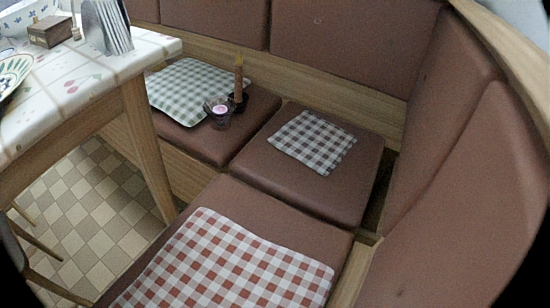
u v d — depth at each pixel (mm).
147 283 316
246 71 915
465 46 231
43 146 275
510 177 86
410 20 528
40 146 270
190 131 658
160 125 670
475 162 137
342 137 677
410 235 206
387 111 721
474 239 96
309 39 695
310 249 430
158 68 860
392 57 600
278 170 581
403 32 553
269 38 759
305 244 438
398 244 227
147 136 462
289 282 348
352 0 579
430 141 279
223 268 359
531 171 71
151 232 846
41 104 229
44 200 825
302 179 564
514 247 59
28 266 286
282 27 716
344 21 618
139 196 965
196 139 637
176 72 823
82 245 725
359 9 582
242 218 476
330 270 376
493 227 83
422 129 346
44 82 267
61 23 359
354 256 460
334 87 775
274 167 587
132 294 297
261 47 789
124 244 780
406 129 493
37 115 213
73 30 363
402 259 192
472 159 143
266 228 462
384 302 168
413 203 272
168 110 680
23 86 256
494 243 76
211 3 789
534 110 111
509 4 223
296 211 499
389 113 720
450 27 322
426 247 156
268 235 450
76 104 255
